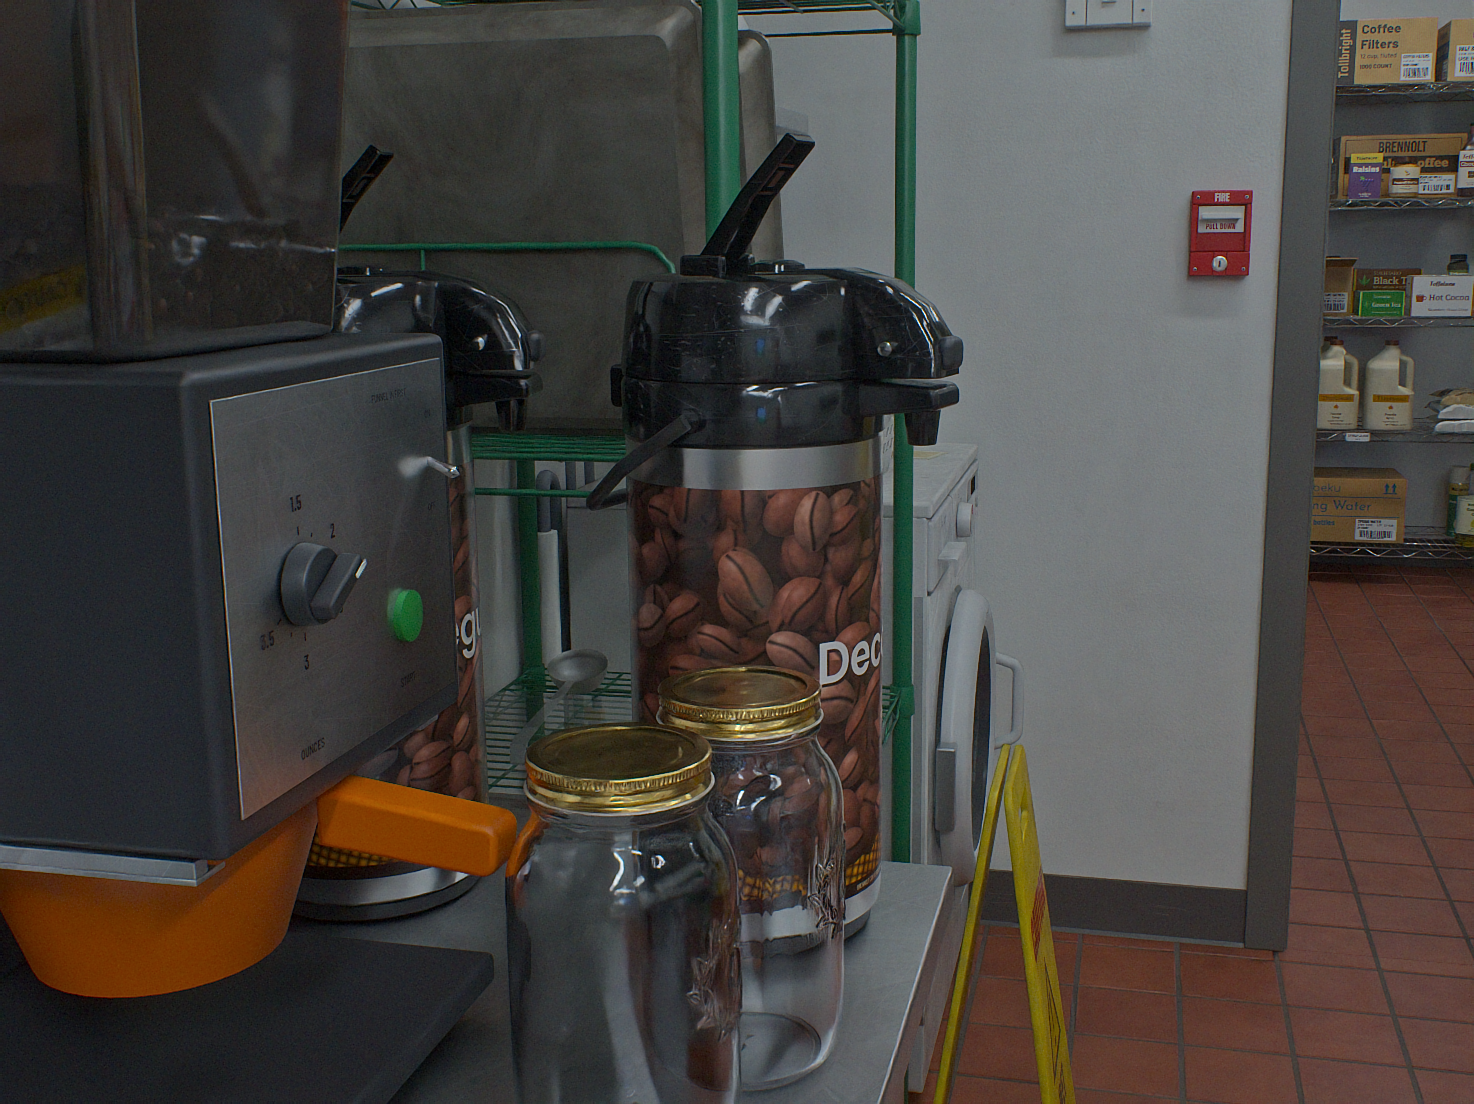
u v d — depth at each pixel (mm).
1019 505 2686
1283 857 2680
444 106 1180
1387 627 4865
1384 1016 2487
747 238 948
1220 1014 2500
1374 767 3620
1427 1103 2240
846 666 925
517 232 1209
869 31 1933
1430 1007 2513
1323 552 5781
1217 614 2643
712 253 930
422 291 956
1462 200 5341
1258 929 2713
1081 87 2536
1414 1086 2287
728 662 906
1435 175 5188
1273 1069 2335
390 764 983
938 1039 2434
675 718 783
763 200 939
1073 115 2547
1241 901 2721
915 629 2126
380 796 752
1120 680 2702
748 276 879
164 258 663
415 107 1186
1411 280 5153
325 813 752
